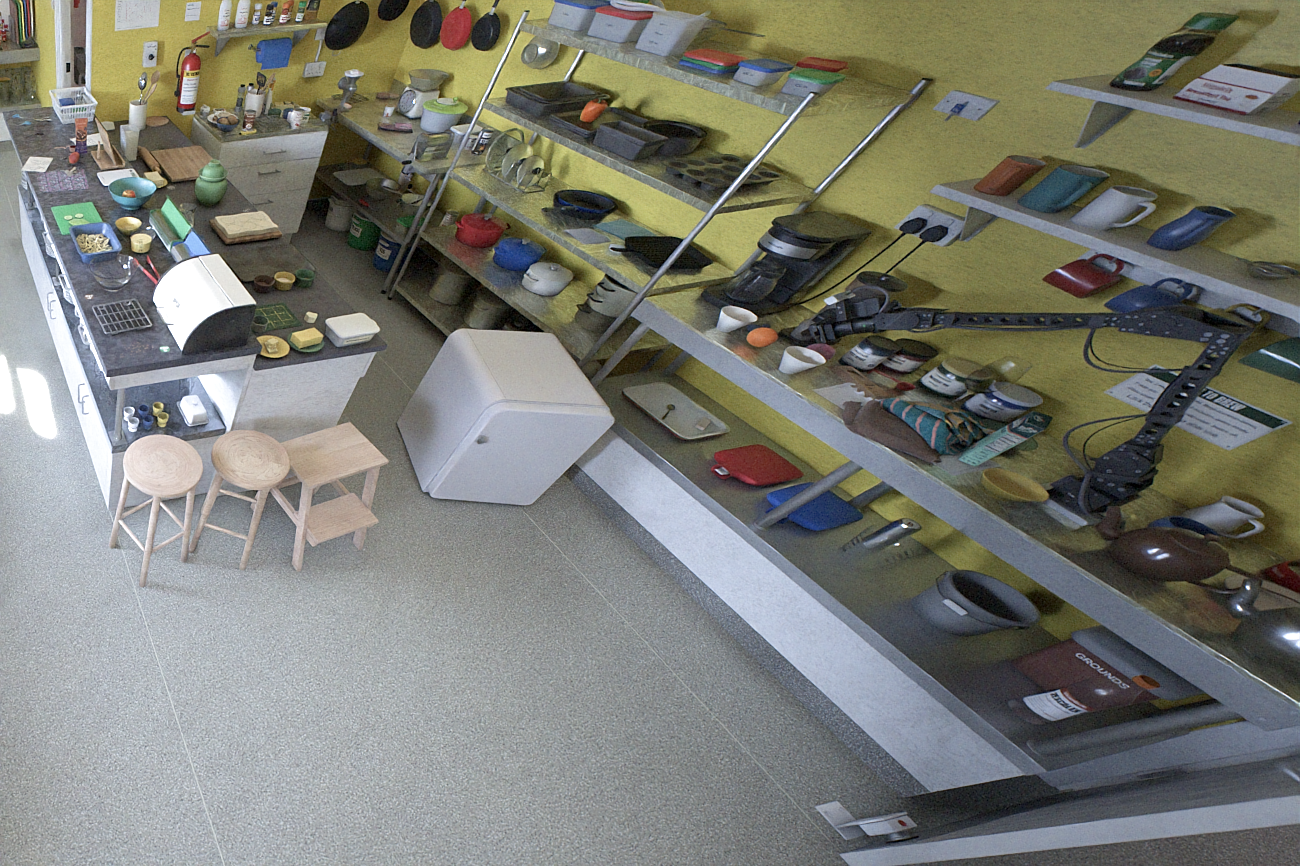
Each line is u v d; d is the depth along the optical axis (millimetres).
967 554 2066
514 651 2349
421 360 3584
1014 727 1742
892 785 1977
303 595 2553
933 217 1998
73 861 1937
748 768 2039
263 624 2470
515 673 2291
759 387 2138
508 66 3408
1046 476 1758
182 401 2649
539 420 2383
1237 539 1592
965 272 1972
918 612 1983
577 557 2624
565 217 2935
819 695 2123
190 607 2537
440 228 3652
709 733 2119
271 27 3702
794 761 2047
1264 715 1354
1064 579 1583
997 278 1913
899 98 1996
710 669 2271
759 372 2131
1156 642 1469
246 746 2153
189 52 3884
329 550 2701
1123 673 1662
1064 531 1630
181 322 2165
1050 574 1603
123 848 1956
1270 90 1418
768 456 2416
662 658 2307
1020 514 1673
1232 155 1533
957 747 1824
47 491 3007
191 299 2158
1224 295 1565
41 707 2277
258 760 2119
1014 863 1833
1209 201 1571
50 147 3581
